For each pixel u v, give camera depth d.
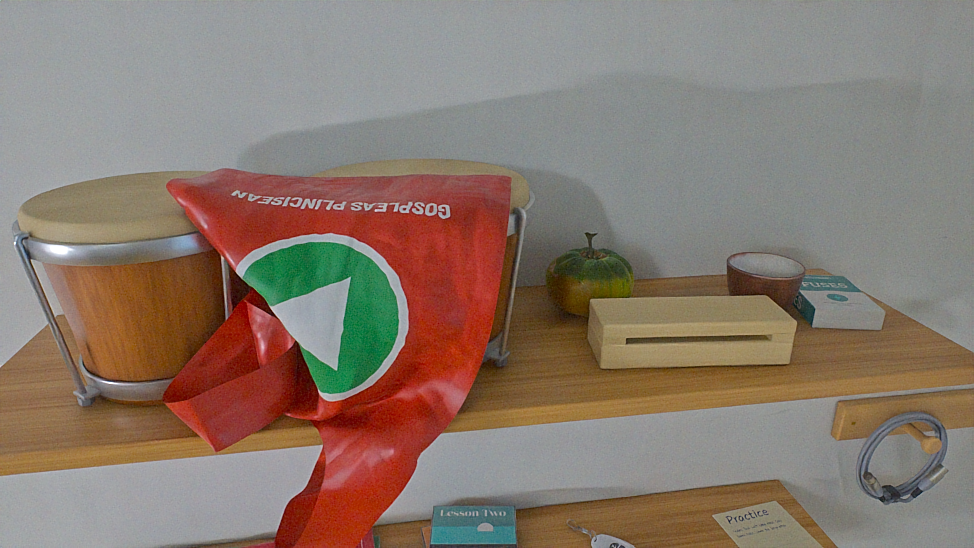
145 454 0.491
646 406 0.553
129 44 0.620
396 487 0.492
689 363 0.593
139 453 0.490
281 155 0.680
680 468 0.926
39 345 0.632
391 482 0.491
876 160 0.798
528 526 0.869
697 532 0.860
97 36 0.614
